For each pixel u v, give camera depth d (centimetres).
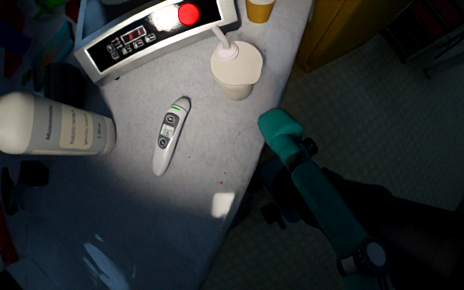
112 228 28.3
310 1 31.8
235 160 28.8
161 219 28.2
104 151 27.1
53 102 16.0
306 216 36.9
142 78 31.2
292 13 31.5
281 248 95.3
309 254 93.7
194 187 28.6
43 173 28.7
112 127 28.9
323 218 5.3
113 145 29.0
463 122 95.2
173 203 28.3
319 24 67.8
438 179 92.2
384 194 19.1
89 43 21.2
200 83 30.5
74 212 29.0
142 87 31.0
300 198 37.9
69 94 26.3
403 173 95.4
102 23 21.3
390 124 99.8
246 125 29.3
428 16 63.8
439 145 95.2
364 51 106.5
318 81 105.2
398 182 95.0
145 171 29.2
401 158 96.7
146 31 23.5
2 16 33.0
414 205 12.9
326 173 38.2
